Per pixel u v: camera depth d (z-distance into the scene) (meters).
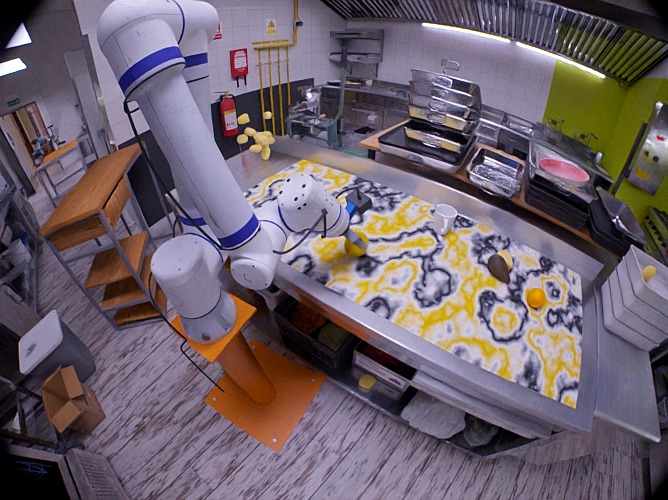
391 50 2.979
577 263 0.836
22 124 4.546
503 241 0.979
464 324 0.708
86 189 1.076
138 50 0.248
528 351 0.624
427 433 1.013
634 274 0.543
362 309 0.751
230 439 1.088
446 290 0.800
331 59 3.108
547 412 0.478
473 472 0.949
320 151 1.353
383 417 1.238
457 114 0.975
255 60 2.286
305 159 1.446
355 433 1.172
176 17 0.285
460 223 1.052
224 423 1.151
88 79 2.305
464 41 2.370
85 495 0.461
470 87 0.881
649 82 1.060
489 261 0.837
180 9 0.287
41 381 0.979
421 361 0.657
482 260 0.898
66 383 0.813
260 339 1.570
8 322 0.788
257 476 0.954
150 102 0.317
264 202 1.126
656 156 1.155
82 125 4.349
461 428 0.904
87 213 0.902
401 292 0.794
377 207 1.109
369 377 1.189
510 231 0.987
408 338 0.683
